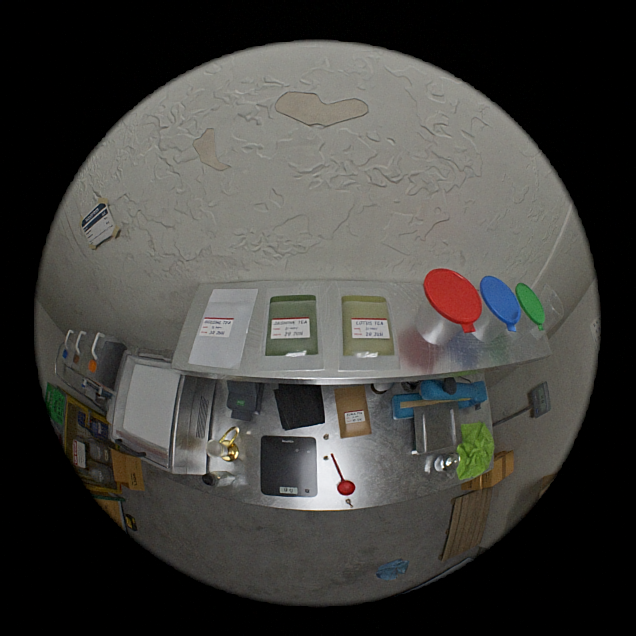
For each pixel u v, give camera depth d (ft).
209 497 3.813
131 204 0.988
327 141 0.868
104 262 1.372
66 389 2.687
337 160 0.968
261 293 1.665
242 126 0.749
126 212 1.027
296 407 2.607
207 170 0.954
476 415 2.438
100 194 0.760
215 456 1.922
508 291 1.238
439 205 1.128
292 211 1.256
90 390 3.414
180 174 0.929
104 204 0.849
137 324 2.323
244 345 1.418
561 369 2.077
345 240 1.438
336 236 1.413
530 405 2.869
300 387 2.767
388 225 1.314
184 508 3.420
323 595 1.754
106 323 2.324
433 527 3.096
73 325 2.440
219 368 1.324
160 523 2.762
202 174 0.970
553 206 0.680
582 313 1.431
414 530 3.176
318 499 1.998
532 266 1.341
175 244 1.390
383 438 2.419
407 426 2.482
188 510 3.411
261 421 2.564
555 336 2.416
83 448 2.158
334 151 0.920
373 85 0.516
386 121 0.720
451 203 1.094
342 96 0.611
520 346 1.348
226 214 1.241
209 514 3.482
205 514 3.455
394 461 2.235
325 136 0.842
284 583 2.120
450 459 1.900
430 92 0.454
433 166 0.907
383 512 3.689
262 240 1.437
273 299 1.550
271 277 1.733
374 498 1.969
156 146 0.683
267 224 1.331
